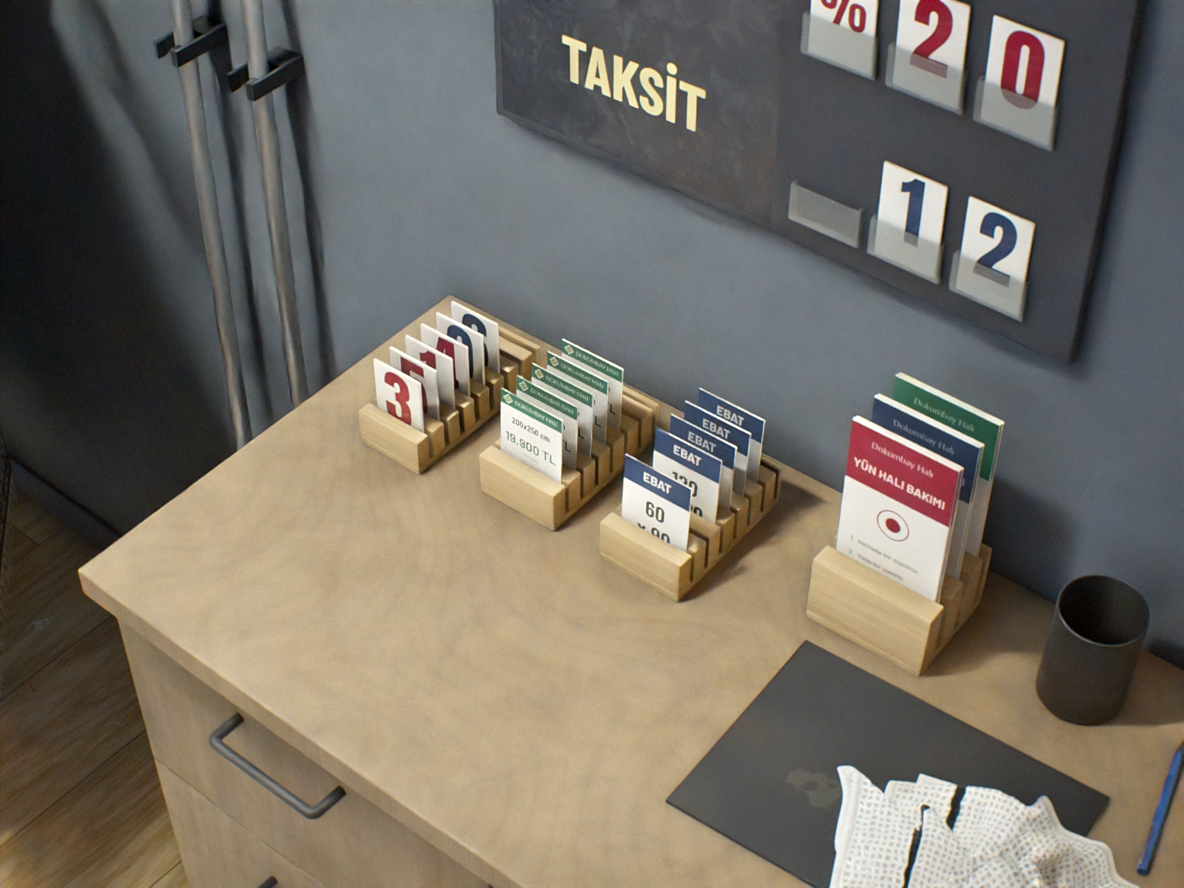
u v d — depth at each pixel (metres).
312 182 1.988
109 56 2.139
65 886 2.415
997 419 1.409
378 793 1.438
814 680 1.490
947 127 1.351
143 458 2.647
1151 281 1.309
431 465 1.717
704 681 1.501
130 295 2.412
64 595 2.844
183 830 1.888
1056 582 1.537
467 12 1.675
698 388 1.733
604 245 1.717
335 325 2.107
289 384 2.135
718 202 1.562
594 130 1.620
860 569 1.495
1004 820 1.329
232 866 1.844
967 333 1.465
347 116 1.883
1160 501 1.409
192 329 2.344
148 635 1.592
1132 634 1.438
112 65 2.145
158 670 1.689
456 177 1.815
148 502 2.716
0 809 2.519
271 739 1.591
